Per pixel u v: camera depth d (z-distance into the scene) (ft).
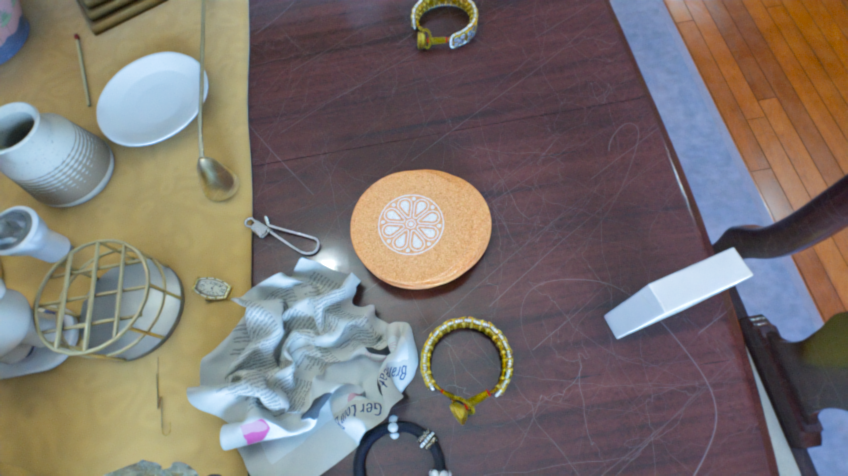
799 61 4.389
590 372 1.121
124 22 1.690
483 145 1.385
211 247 1.311
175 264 1.302
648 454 1.046
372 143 1.419
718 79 4.379
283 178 1.393
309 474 1.055
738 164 4.003
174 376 1.182
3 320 1.025
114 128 1.455
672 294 0.882
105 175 1.398
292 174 1.396
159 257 1.315
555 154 1.355
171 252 1.317
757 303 3.550
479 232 1.195
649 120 1.376
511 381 1.126
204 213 1.355
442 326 1.129
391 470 1.072
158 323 1.210
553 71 1.471
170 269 1.273
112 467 1.113
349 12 1.634
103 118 1.467
